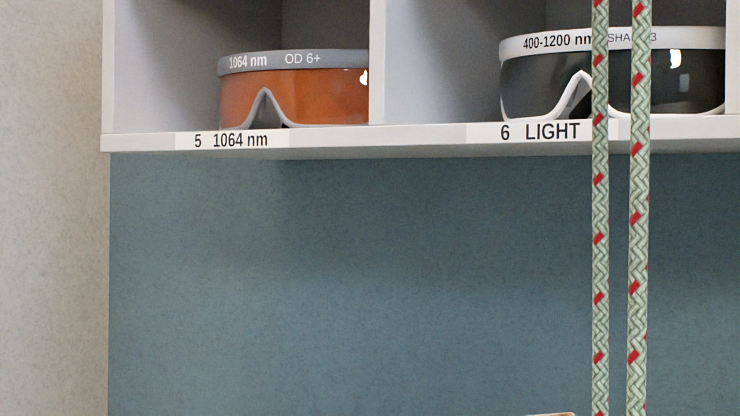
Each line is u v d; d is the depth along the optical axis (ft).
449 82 3.624
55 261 4.673
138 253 4.737
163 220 4.677
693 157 3.671
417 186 4.134
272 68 3.786
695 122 3.028
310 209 4.346
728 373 3.615
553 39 3.326
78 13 4.726
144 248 4.722
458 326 4.054
